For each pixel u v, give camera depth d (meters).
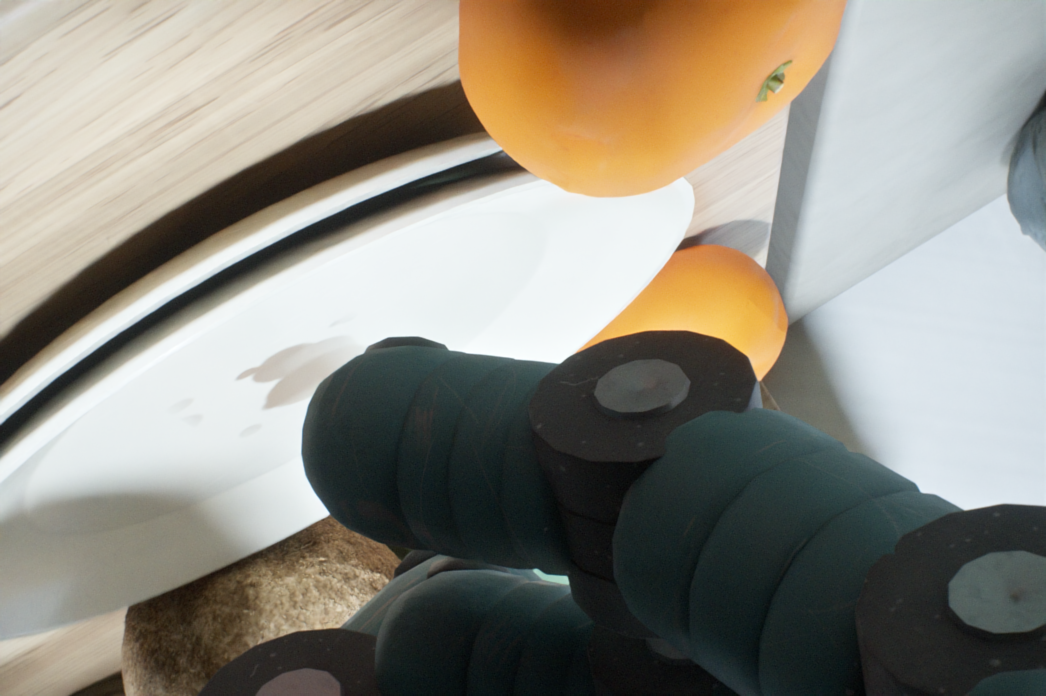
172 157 0.301
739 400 0.119
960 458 0.862
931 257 0.883
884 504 0.106
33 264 0.308
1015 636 0.093
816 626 0.102
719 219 0.551
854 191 0.671
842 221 0.710
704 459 0.114
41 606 0.426
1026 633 0.093
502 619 0.141
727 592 0.108
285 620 0.481
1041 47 0.625
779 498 0.109
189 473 0.422
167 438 0.387
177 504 0.442
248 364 0.371
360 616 0.162
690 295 0.529
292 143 0.324
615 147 0.273
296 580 0.487
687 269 0.535
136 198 0.308
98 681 0.679
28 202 0.286
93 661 0.640
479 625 0.142
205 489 0.443
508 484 0.124
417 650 0.143
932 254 0.884
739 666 0.108
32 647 0.568
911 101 0.593
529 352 0.468
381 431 0.129
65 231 0.303
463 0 0.278
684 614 0.113
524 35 0.263
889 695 0.095
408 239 0.355
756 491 0.110
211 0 0.260
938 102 0.615
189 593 0.490
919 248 0.885
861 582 0.101
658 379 0.122
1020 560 0.098
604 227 0.409
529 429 0.124
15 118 0.258
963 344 0.873
